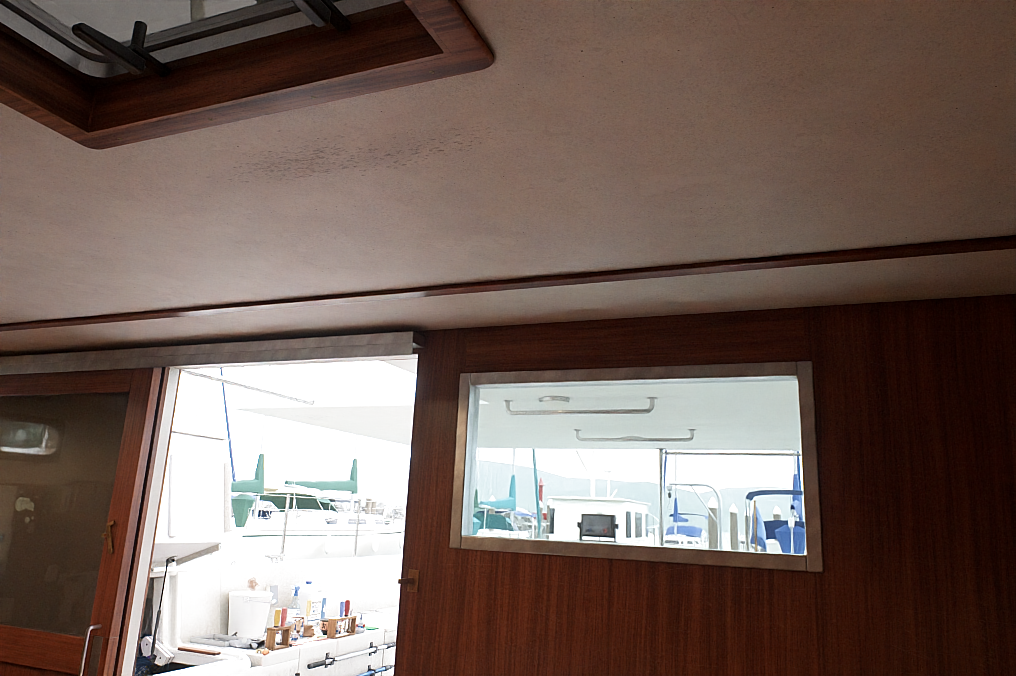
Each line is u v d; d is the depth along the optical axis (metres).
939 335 1.652
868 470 1.643
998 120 0.951
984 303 1.633
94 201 1.346
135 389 2.507
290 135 1.074
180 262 1.666
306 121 1.033
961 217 1.244
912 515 1.589
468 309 1.937
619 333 1.944
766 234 1.354
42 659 2.377
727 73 0.879
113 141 1.092
